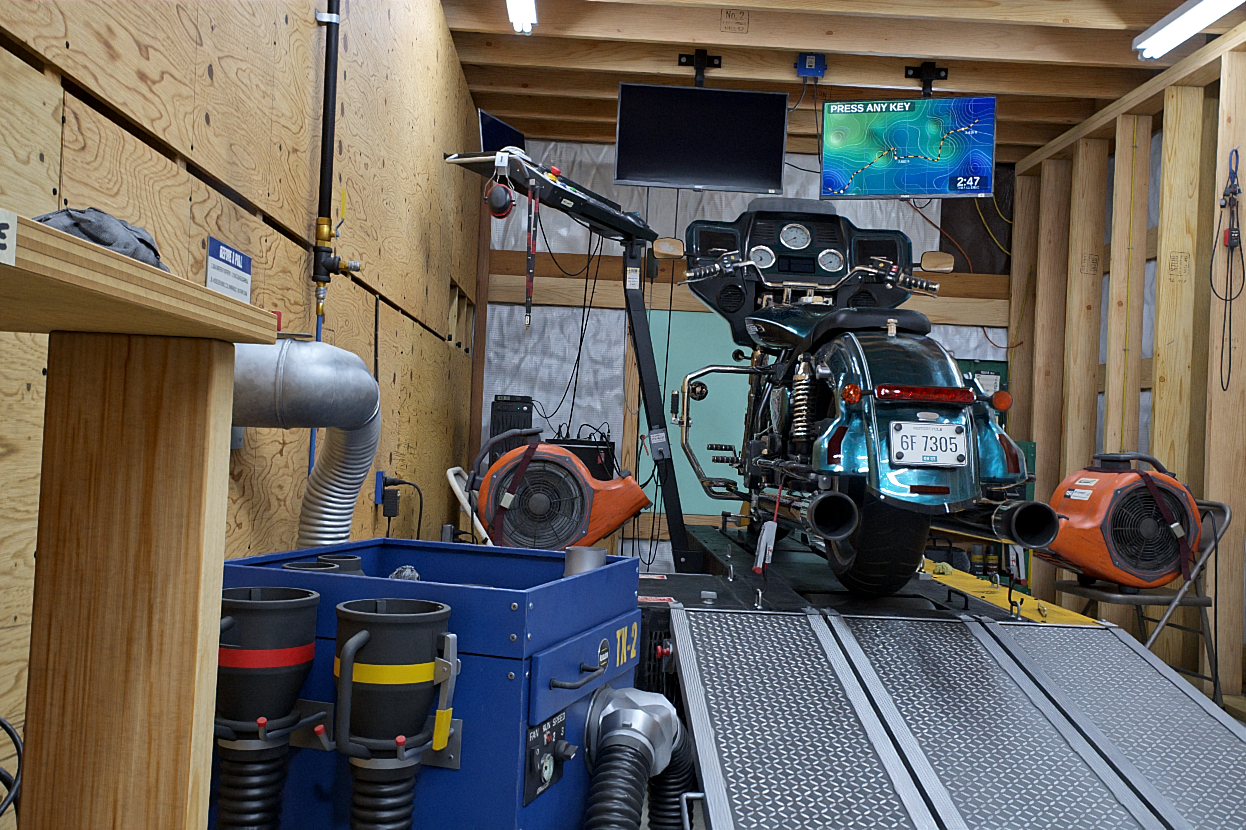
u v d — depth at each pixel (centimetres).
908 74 502.6
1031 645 273.1
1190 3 396.8
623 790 171.8
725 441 620.3
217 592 64.5
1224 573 421.7
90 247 41.1
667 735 188.8
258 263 206.8
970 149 486.1
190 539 61.8
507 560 220.5
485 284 611.7
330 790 169.0
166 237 161.8
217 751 175.2
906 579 300.6
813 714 229.4
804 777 203.9
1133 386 504.5
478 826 161.6
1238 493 422.5
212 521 63.0
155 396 61.9
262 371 182.8
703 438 619.9
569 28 456.6
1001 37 463.6
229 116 187.2
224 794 158.9
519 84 536.9
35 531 127.4
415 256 393.0
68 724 61.4
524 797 162.0
